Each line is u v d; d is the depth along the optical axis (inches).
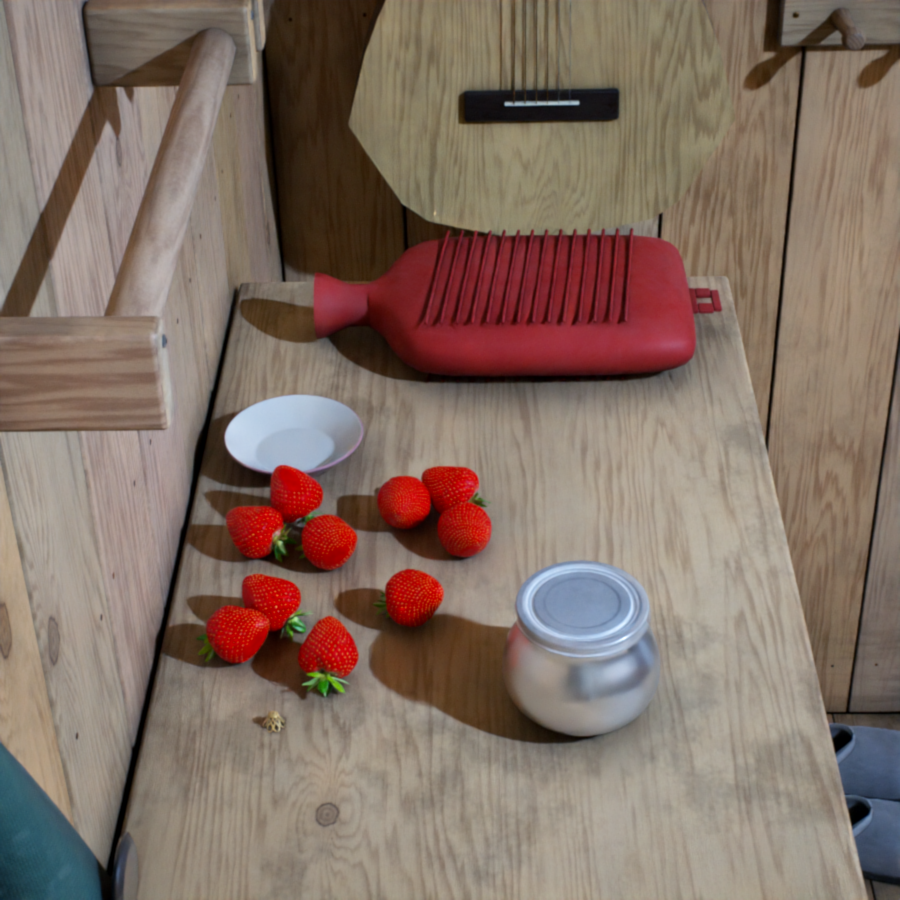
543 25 67.97
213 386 60.04
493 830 43.43
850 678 94.26
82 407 30.33
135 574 46.75
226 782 44.93
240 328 62.65
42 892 11.89
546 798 44.25
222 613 47.91
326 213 78.43
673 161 70.80
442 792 44.49
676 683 47.50
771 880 41.99
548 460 55.84
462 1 67.52
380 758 45.49
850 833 43.14
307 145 76.59
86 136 41.68
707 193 77.70
